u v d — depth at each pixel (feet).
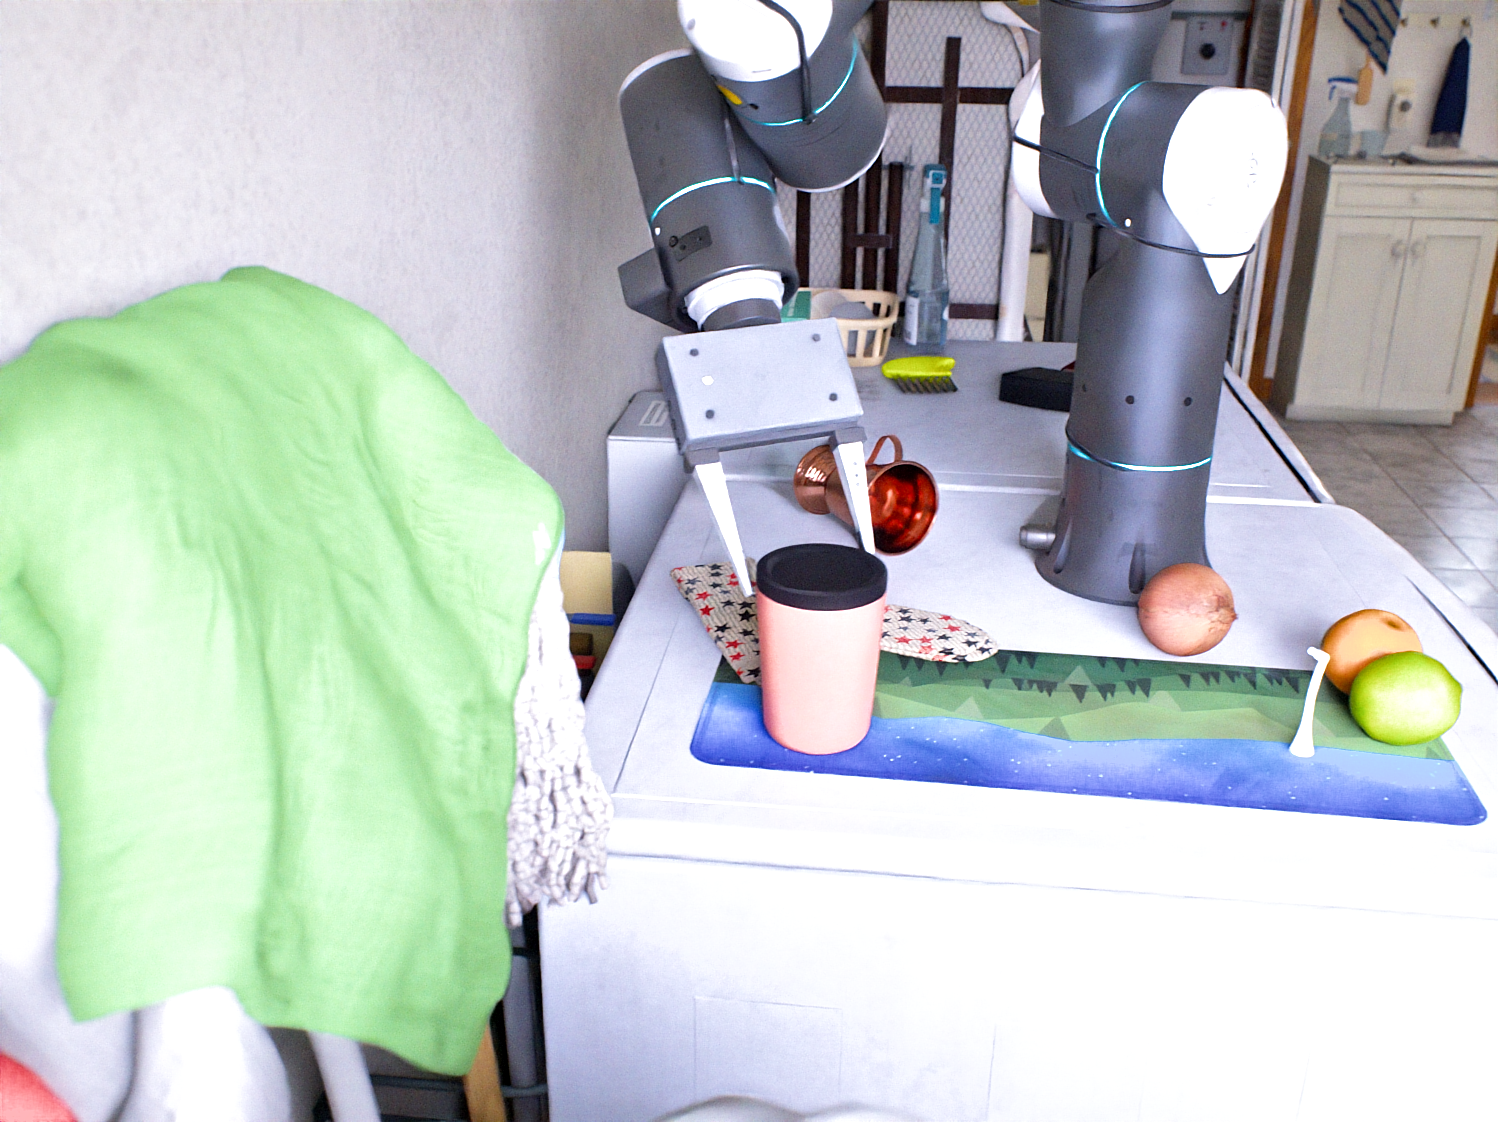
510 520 2.436
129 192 2.143
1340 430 16.442
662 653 3.750
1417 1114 3.028
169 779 1.555
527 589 2.499
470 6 3.735
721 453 5.375
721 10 2.975
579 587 4.840
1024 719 3.414
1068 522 4.147
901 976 3.052
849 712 3.189
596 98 5.283
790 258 3.397
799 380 3.353
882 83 6.637
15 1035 1.680
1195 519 4.052
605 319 5.647
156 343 1.845
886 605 3.961
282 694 1.814
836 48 3.091
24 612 1.635
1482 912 2.833
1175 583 3.632
